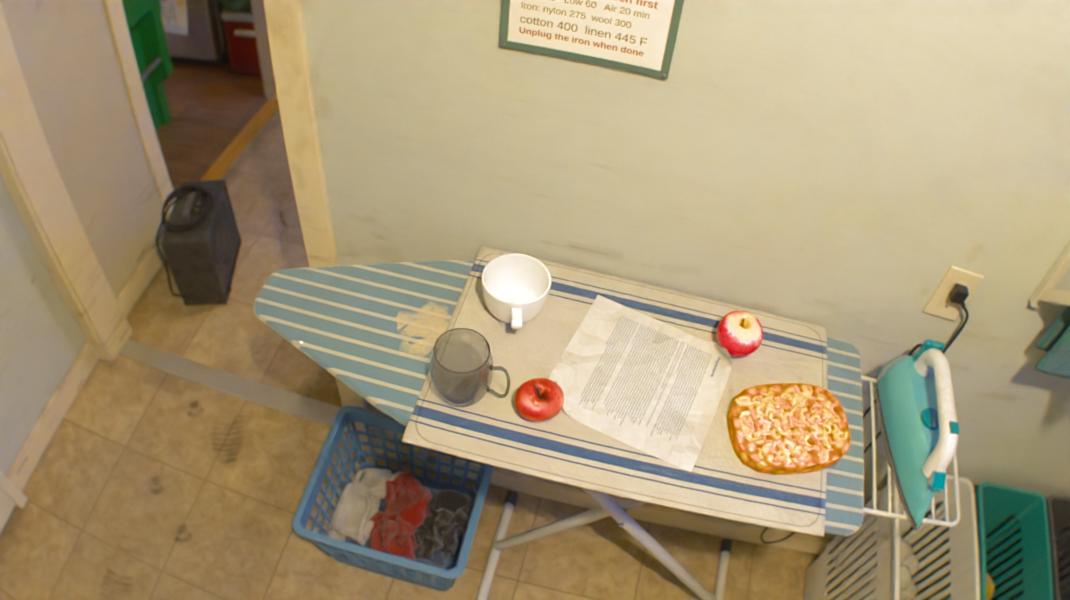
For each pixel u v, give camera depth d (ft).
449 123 3.550
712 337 3.792
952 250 3.274
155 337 7.071
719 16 2.762
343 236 4.391
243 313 7.378
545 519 6.157
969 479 4.698
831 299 3.769
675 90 3.094
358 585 5.616
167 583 5.381
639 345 3.722
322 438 6.505
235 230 7.791
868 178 3.133
